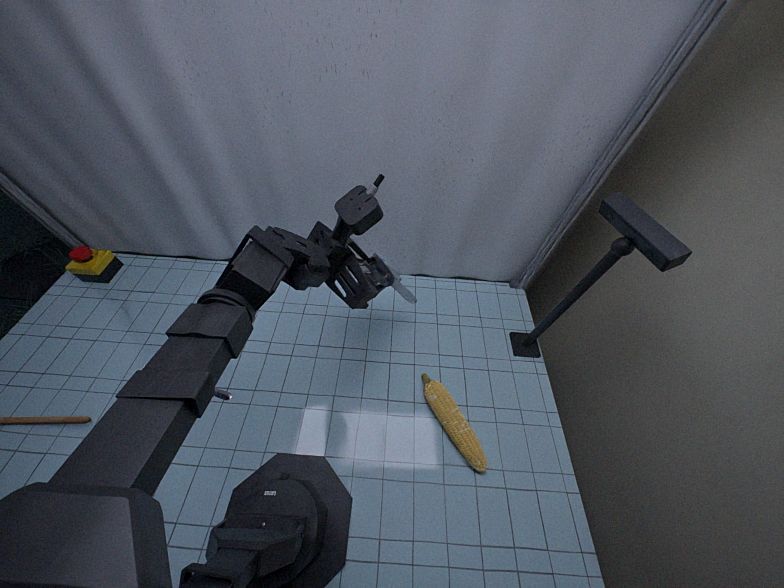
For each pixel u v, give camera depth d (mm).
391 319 692
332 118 470
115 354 608
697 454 534
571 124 453
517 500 491
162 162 548
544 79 406
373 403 575
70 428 522
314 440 530
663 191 646
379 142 495
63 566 108
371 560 437
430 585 424
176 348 198
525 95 422
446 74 407
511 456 530
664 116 657
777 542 416
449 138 481
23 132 517
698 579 513
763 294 457
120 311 669
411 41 386
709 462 513
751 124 489
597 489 768
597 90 414
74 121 495
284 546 314
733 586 463
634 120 420
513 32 369
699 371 542
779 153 450
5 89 461
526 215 599
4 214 1876
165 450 155
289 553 317
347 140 496
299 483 422
